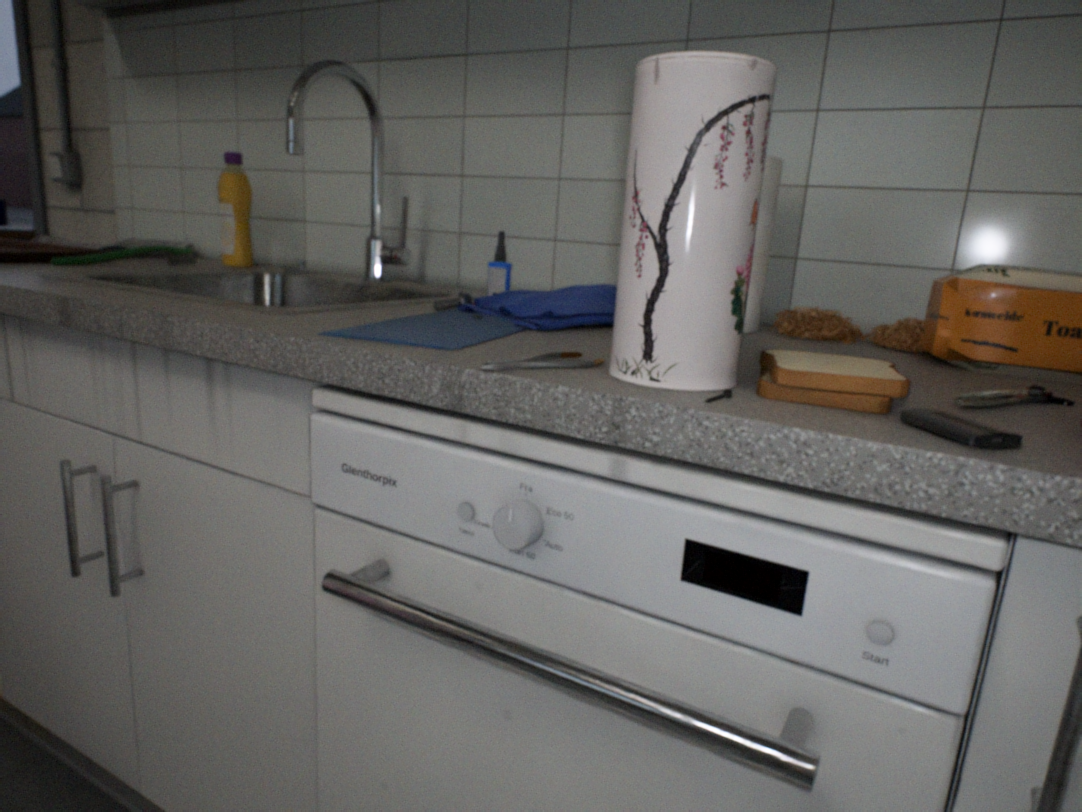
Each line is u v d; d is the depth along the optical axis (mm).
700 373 585
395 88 1361
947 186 955
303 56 1457
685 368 583
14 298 971
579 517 592
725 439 520
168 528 958
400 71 1348
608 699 541
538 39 1202
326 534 753
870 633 490
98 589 1077
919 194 973
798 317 983
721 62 528
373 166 1313
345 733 796
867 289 1024
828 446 485
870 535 488
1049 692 482
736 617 540
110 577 969
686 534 548
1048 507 430
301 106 1143
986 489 444
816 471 492
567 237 1240
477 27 1254
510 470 618
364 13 1365
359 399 700
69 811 1273
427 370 643
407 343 716
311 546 823
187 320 798
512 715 671
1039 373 763
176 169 1709
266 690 915
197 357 864
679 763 592
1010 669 491
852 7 972
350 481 716
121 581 980
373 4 1351
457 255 1358
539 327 881
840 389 556
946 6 921
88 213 1924
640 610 581
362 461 703
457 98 1298
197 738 1015
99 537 1049
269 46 1497
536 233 1268
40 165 1985
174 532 953
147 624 1027
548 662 567
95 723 1157
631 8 1118
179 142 1686
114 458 996
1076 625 468
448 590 683
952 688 474
